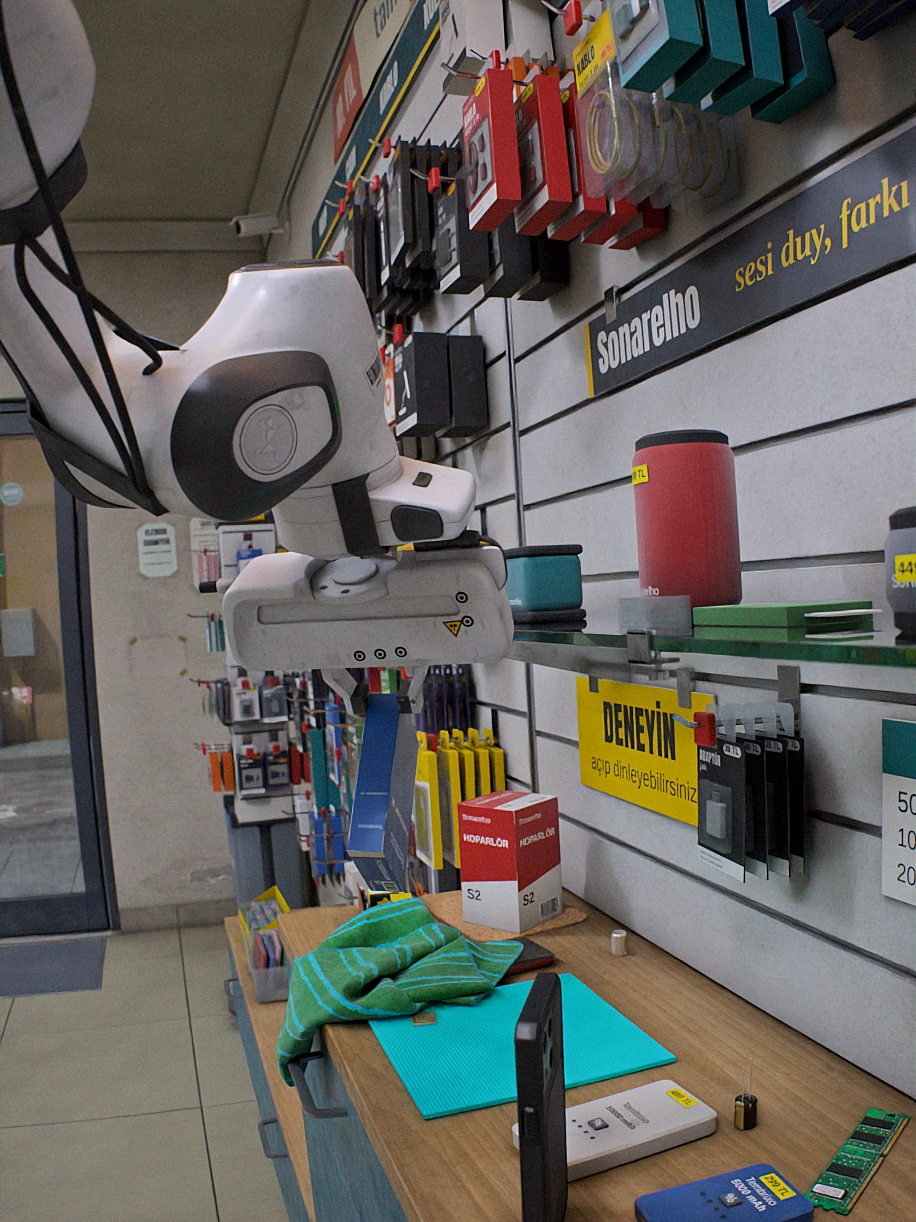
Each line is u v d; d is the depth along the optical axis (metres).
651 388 0.947
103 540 3.661
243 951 2.376
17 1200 1.823
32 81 0.354
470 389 1.376
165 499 0.513
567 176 0.830
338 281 0.539
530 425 1.252
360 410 0.569
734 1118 0.633
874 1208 0.510
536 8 1.070
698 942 0.919
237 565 2.846
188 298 3.748
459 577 0.623
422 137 1.622
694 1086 0.698
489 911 1.102
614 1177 0.584
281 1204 1.859
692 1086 0.699
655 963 0.962
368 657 0.667
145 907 3.711
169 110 2.756
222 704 2.819
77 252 3.606
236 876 3.362
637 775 1.018
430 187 1.082
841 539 0.694
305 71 2.567
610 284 1.010
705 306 0.832
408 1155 0.629
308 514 0.590
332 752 1.986
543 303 1.183
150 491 0.511
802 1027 0.757
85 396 0.533
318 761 2.459
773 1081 0.690
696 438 0.655
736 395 0.809
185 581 3.760
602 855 1.122
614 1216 0.540
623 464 1.017
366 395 0.569
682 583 0.657
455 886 1.537
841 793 0.708
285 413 0.507
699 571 0.654
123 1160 2.020
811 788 0.744
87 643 3.691
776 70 0.627
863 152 0.621
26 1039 2.669
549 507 1.211
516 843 1.073
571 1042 0.787
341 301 0.542
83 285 0.394
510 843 1.076
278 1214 1.822
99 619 3.658
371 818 0.651
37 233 0.422
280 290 0.521
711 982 0.899
